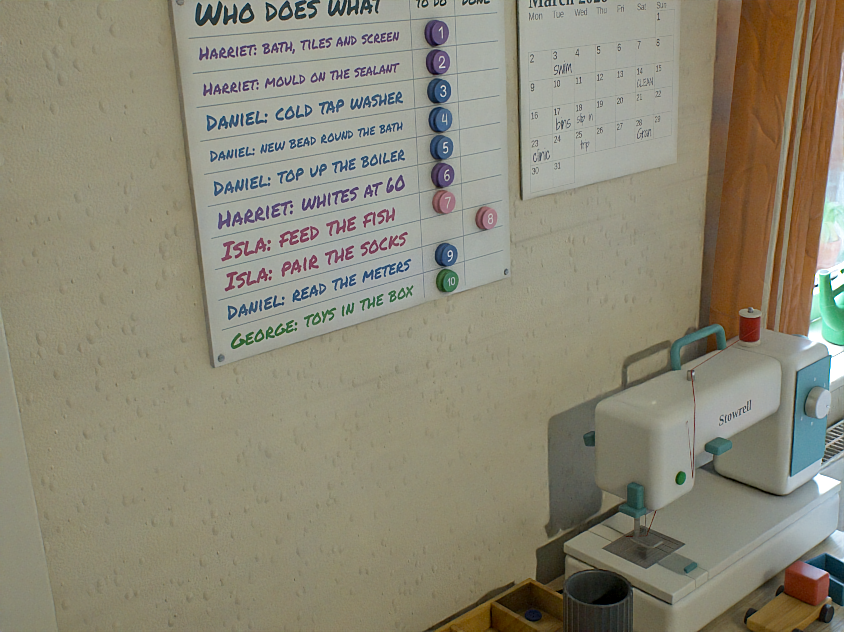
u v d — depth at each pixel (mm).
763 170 1395
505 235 1208
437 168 1110
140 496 965
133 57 876
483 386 1246
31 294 858
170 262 937
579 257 1317
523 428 1311
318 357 1071
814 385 1365
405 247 1109
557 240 1282
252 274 988
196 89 911
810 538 1394
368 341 1111
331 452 1108
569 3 1204
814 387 1362
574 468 1398
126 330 921
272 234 994
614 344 1402
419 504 1213
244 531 1052
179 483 990
